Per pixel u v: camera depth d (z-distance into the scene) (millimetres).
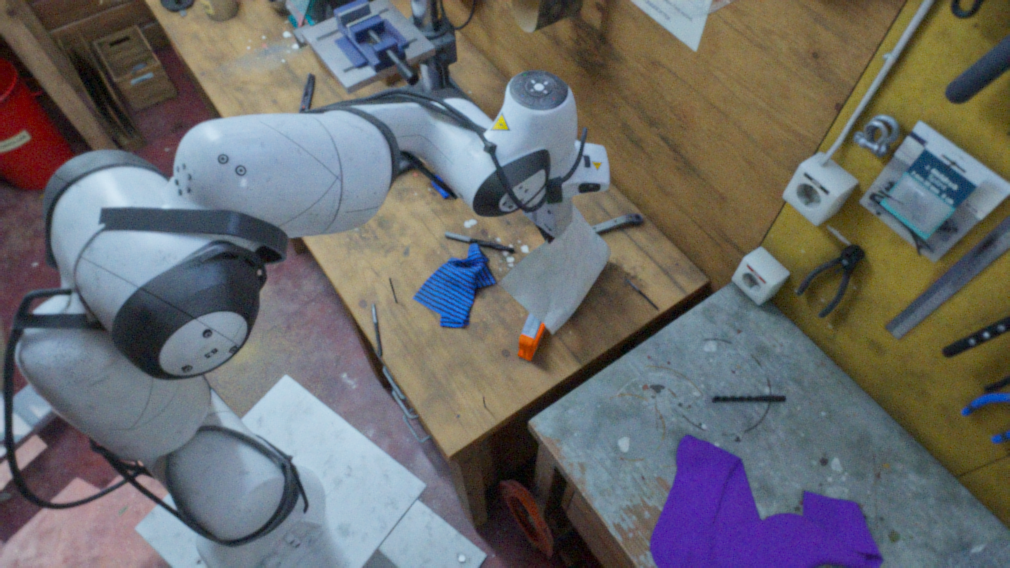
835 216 930
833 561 917
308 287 2295
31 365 508
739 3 881
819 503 970
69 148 2568
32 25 2514
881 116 774
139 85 2653
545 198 799
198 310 469
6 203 2489
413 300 1255
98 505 1915
